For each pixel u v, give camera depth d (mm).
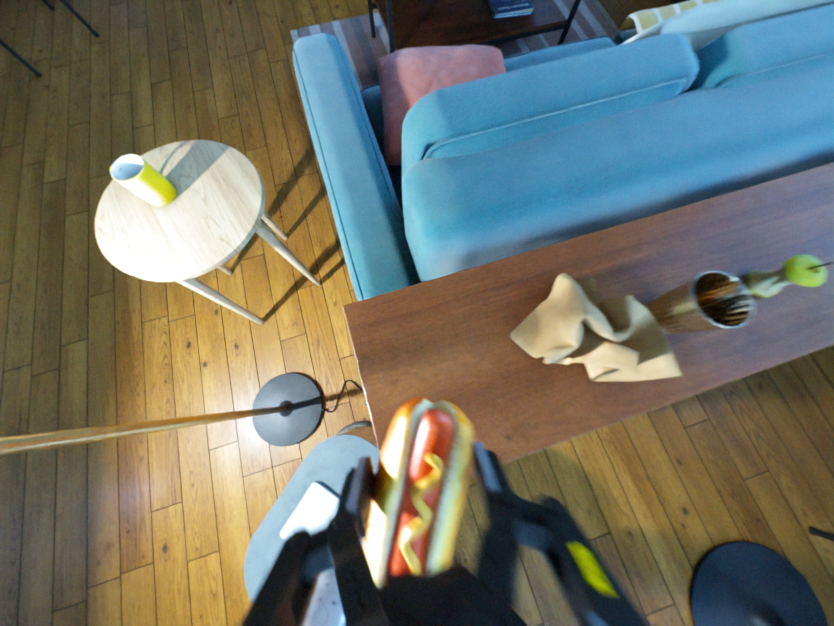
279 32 1633
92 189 1334
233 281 1206
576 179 405
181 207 724
